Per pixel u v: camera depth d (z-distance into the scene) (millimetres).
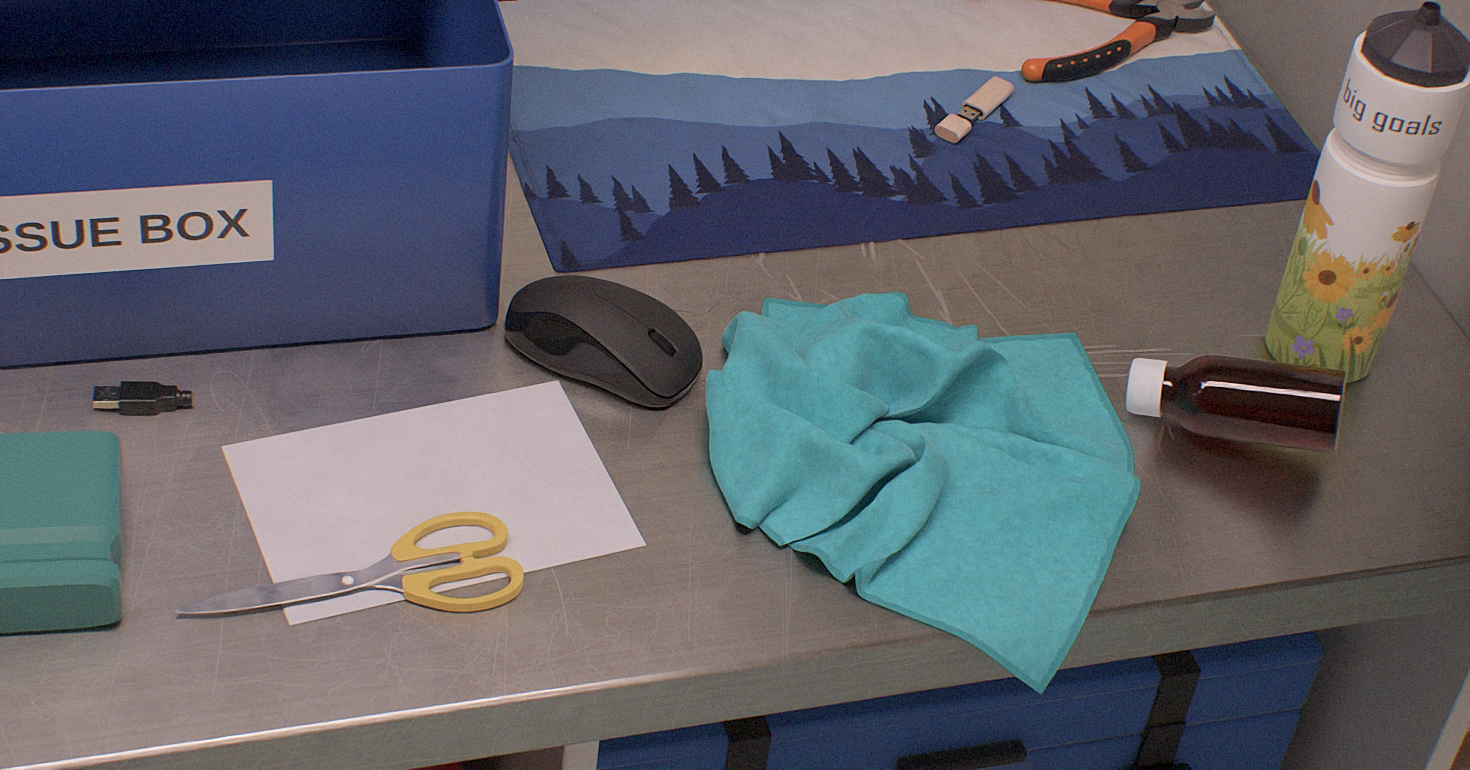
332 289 1256
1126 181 1470
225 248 1221
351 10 1475
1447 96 1229
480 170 1230
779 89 1503
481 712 1113
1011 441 1257
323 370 1266
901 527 1211
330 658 1120
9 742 1063
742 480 1219
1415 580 1255
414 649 1129
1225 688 1481
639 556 1191
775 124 1474
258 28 1467
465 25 1324
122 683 1095
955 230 1415
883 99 1507
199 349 1261
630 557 1189
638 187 1411
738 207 1408
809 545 1199
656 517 1212
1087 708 1455
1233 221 1454
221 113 1168
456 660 1127
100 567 1100
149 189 1186
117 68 1440
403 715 1100
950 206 1432
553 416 1258
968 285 1379
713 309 1338
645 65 1506
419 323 1286
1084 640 1208
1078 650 1212
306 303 1258
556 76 1487
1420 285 1427
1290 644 1486
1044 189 1455
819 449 1212
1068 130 1505
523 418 1254
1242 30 1711
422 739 1114
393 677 1115
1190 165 1491
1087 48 1577
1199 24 1598
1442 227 1500
